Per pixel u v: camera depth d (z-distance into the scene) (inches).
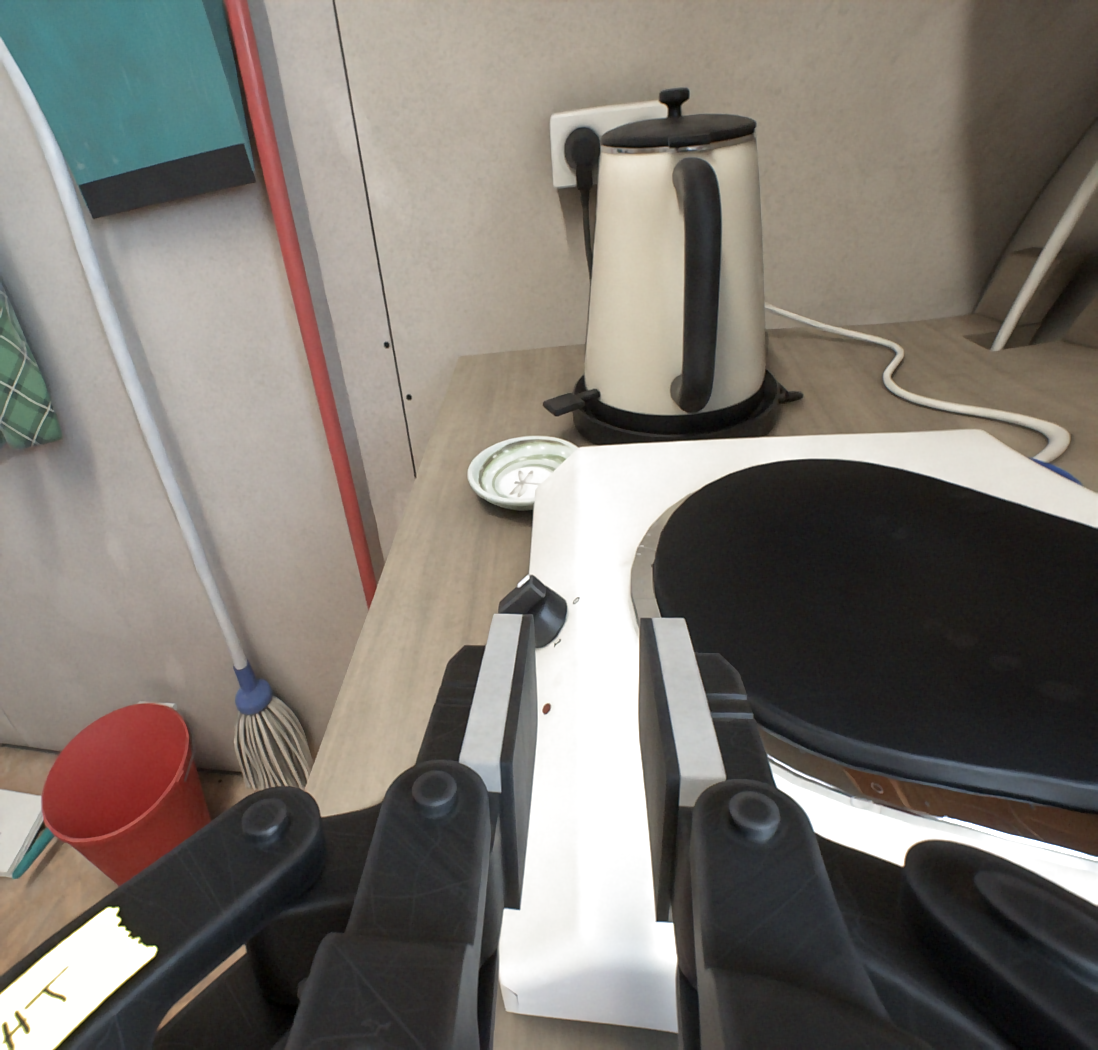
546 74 25.82
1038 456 17.11
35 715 59.56
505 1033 9.01
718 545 11.71
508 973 8.18
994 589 9.73
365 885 2.40
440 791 2.72
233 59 26.46
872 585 10.31
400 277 31.47
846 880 2.37
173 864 2.57
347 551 41.32
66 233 33.43
